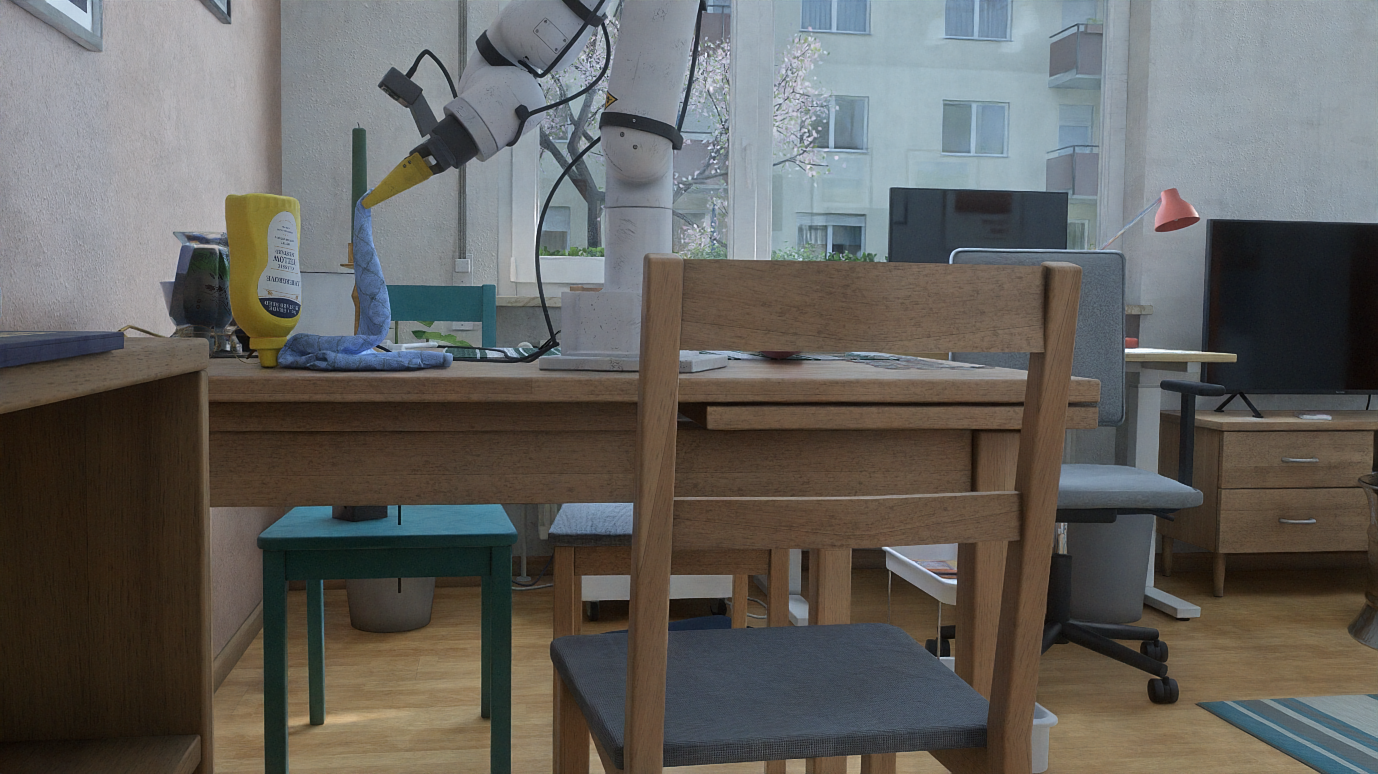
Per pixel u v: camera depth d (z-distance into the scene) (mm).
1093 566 3311
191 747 760
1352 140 4013
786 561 2105
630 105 1341
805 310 967
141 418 766
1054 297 1011
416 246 3589
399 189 1424
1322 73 3981
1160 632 3240
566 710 1383
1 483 756
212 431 1296
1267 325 3778
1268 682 2811
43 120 1660
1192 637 3194
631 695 1016
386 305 1415
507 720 2087
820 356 1874
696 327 960
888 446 1408
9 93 1543
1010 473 1416
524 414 1331
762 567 2110
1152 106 3902
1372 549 3184
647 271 943
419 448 1329
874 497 1022
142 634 774
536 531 3826
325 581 3600
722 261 958
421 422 1316
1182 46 3904
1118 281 3048
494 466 1342
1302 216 4003
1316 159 3998
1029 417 1045
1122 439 4049
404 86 1412
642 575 992
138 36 2101
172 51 2323
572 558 2075
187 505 773
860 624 1487
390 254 3580
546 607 3425
